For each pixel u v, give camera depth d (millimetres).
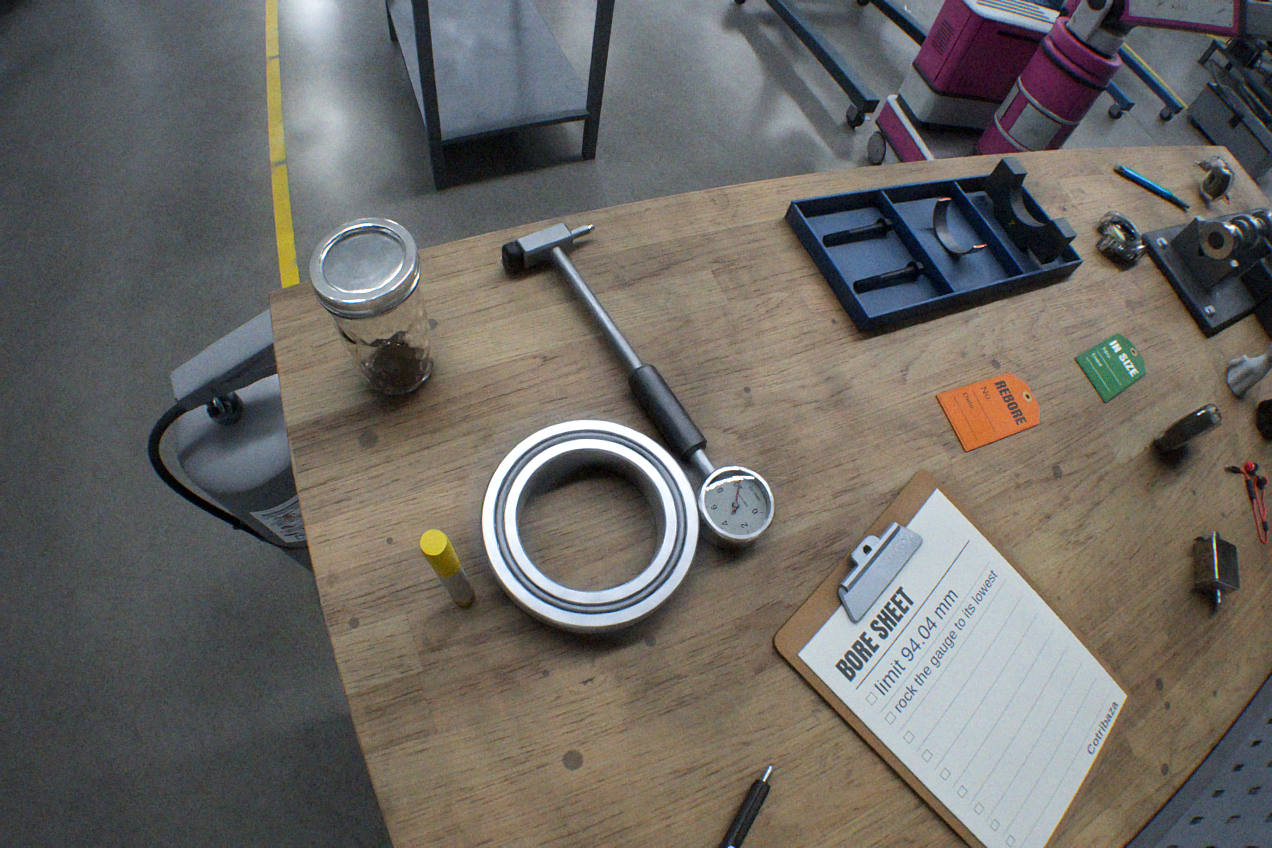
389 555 434
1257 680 470
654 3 2398
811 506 493
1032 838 388
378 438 471
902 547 478
